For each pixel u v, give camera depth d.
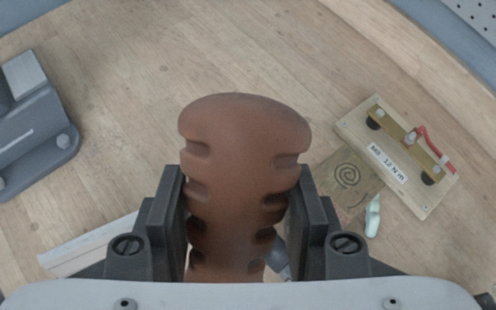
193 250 0.136
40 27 0.584
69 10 0.611
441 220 0.478
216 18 0.626
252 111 0.111
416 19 0.556
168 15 0.620
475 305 0.061
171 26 0.606
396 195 0.491
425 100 0.587
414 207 0.473
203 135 0.111
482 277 0.439
